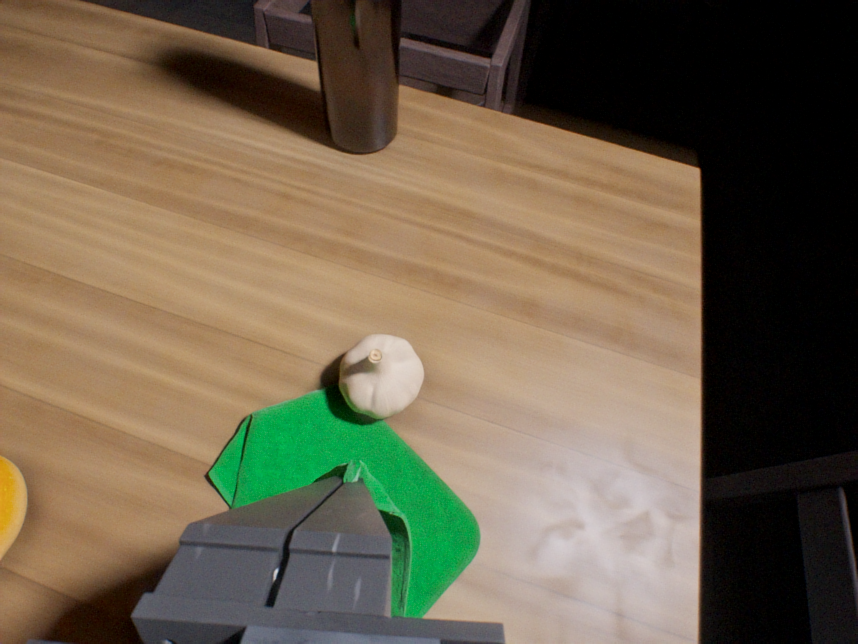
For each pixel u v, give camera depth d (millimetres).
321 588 102
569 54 1983
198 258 372
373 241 397
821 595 412
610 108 1803
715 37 2186
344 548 109
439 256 395
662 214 445
